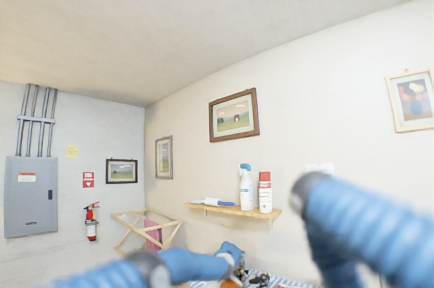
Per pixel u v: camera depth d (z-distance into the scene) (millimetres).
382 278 142
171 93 1748
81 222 1420
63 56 938
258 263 1018
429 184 547
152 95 1756
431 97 554
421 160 575
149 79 1417
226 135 1235
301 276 843
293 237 905
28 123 1183
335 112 829
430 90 556
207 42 1012
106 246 1551
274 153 1030
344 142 793
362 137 740
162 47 1022
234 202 1178
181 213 1520
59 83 1257
